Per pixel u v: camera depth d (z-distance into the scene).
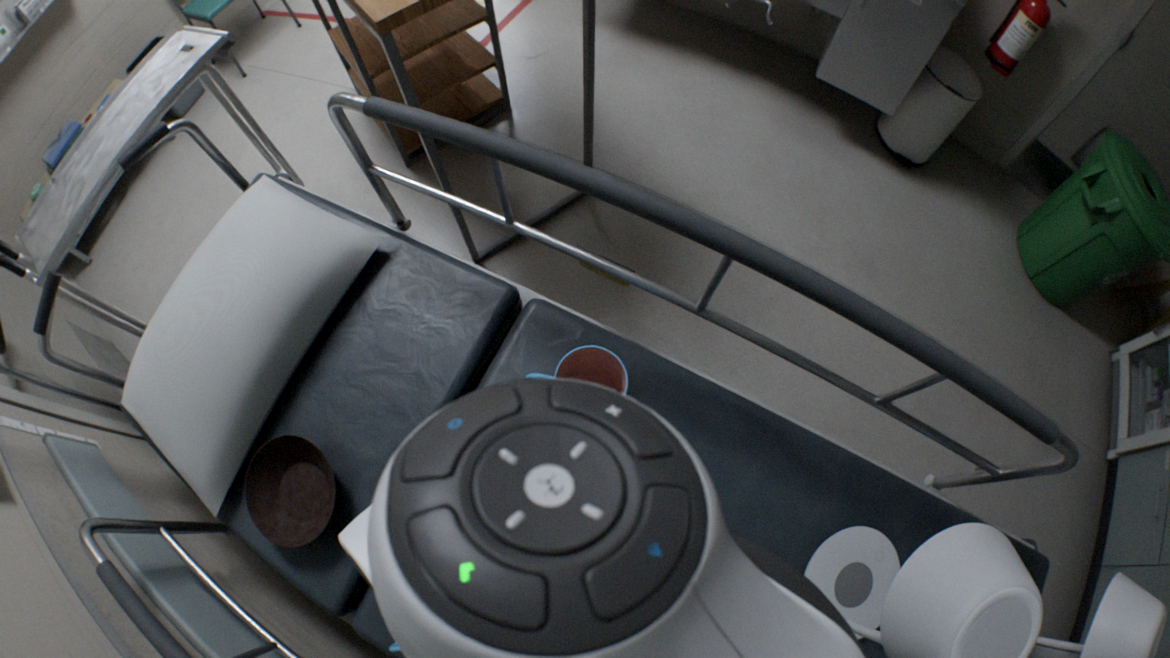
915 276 1.560
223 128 1.978
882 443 1.384
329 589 0.655
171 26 1.817
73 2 1.168
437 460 0.099
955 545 0.369
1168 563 0.659
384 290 0.805
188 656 0.389
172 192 1.875
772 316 1.536
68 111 1.482
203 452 0.647
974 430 1.366
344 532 0.219
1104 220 1.015
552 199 1.706
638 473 0.098
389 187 1.764
